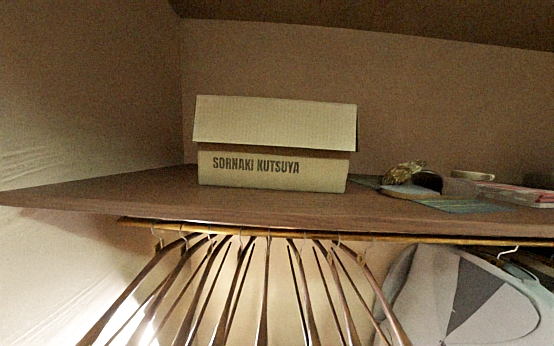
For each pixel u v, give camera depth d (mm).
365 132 659
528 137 659
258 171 304
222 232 371
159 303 290
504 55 594
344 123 275
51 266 268
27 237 238
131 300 441
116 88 367
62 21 260
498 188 337
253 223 201
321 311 855
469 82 616
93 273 338
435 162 684
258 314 860
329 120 275
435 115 643
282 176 306
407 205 258
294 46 595
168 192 248
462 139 663
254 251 776
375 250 774
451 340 441
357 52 598
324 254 452
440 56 597
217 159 300
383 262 789
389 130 657
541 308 308
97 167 338
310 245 768
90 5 298
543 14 445
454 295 459
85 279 323
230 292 310
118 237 396
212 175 306
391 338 668
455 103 633
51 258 268
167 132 564
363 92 627
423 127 653
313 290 824
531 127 650
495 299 371
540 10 435
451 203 277
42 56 241
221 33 586
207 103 273
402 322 612
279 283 815
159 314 564
